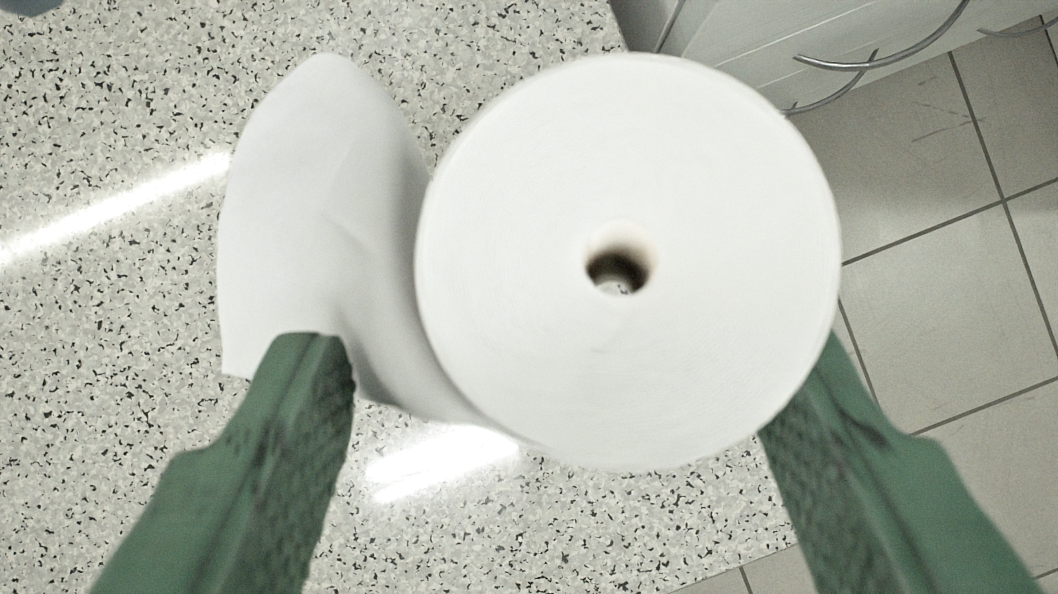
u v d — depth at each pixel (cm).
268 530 9.6
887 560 8.5
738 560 39.0
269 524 9.8
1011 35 96.3
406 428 38.8
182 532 8.9
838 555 9.8
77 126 38.0
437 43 37.6
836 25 50.2
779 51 51.6
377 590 39.3
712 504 38.9
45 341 38.7
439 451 38.9
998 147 126.1
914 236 127.3
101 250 38.4
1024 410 128.8
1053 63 125.2
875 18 53.8
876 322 128.1
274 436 10.5
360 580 39.3
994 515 129.9
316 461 11.6
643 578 39.2
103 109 38.0
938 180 126.6
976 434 129.1
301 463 11.1
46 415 39.0
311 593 39.4
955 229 127.1
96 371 38.8
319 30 37.6
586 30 37.5
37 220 38.3
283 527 10.3
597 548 39.1
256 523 9.4
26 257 38.5
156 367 38.7
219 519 9.1
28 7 15.1
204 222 38.3
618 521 39.0
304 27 37.6
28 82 37.9
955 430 129.1
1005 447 129.2
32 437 39.0
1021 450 129.2
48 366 38.8
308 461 11.4
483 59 37.6
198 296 38.5
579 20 37.5
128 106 38.0
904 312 128.0
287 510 10.4
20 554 39.4
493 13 37.5
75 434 39.0
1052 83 125.4
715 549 39.0
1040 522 129.9
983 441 129.2
